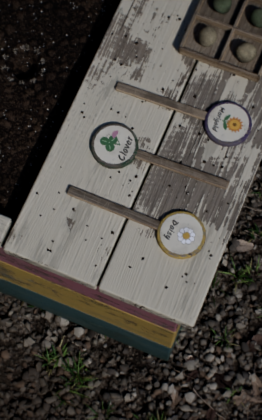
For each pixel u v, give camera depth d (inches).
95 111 44.42
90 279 41.85
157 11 46.08
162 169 43.49
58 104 46.24
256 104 44.51
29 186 45.07
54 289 49.23
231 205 42.93
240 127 43.81
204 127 44.04
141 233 42.52
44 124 46.06
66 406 56.37
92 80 44.93
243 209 60.48
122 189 43.19
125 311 46.70
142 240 42.41
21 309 58.25
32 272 47.12
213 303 58.42
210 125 43.84
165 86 44.82
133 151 43.44
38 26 47.59
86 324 56.36
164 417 56.38
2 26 47.56
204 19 45.31
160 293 41.64
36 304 57.06
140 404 56.60
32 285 50.94
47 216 42.78
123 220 42.74
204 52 45.12
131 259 42.13
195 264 42.05
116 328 53.04
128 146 43.52
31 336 57.86
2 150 45.44
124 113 44.38
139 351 57.60
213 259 42.13
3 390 56.83
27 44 47.19
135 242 42.38
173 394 56.45
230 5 45.20
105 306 47.72
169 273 41.93
